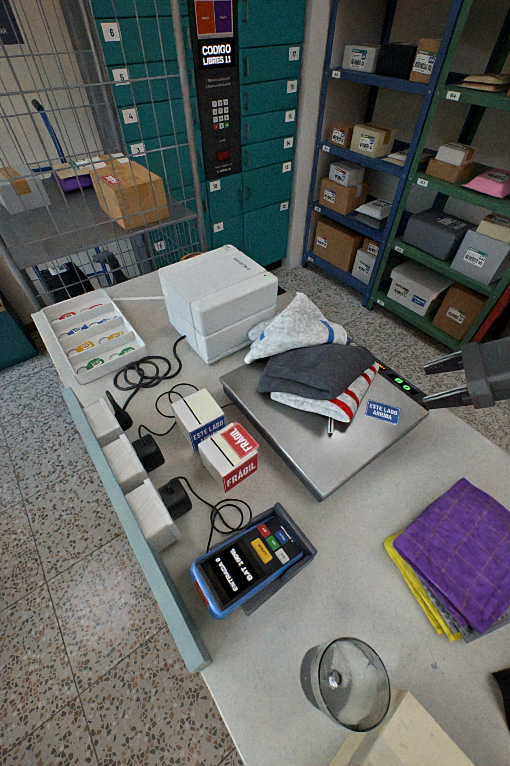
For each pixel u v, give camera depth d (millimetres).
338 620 474
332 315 2348
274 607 485
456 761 321
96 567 1324
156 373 771
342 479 550
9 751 1004
